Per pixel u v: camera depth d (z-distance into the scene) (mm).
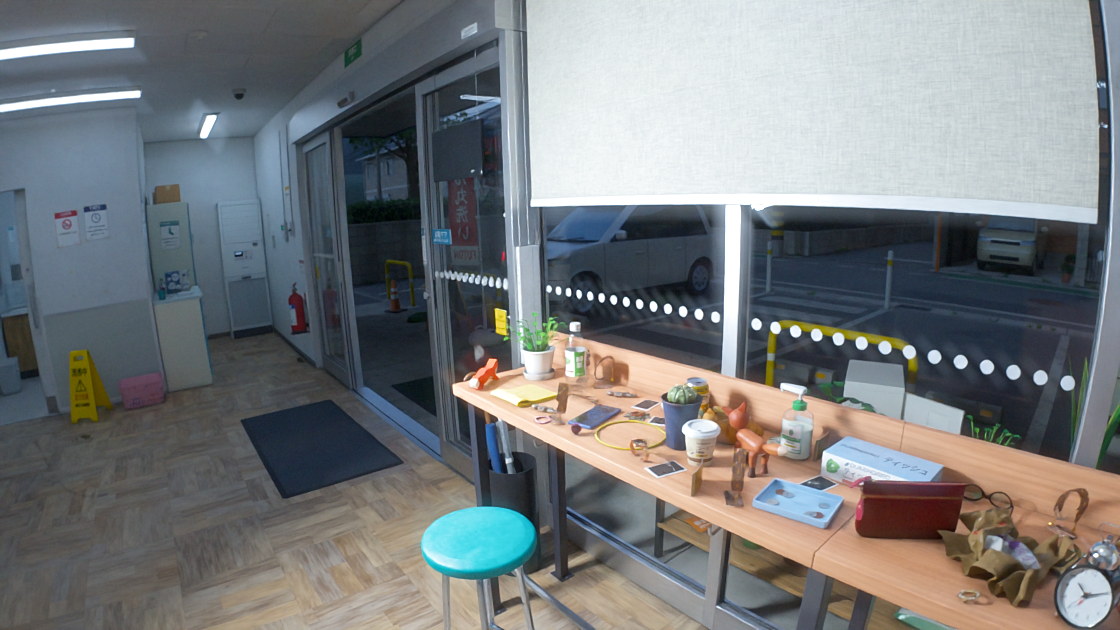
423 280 11476
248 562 2200
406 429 3728
